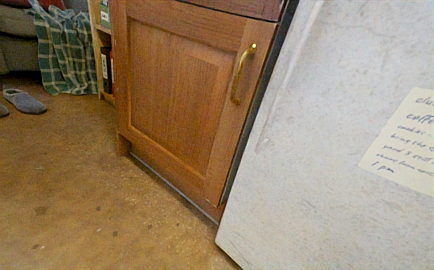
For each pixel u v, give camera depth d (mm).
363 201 405
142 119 830
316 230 478
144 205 840
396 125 347
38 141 1053
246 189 565
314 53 381
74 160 984
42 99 1402
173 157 779
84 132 1181
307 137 428
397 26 318
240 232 627
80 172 929
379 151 368
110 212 790
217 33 519
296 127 435
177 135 727
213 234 791
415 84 323
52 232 703
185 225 799
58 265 632
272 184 510
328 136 405
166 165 819
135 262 665
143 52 708
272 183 510
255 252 612
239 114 544
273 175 501
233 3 475
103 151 1072
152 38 665
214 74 558
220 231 682
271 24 439
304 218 486
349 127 382
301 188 469
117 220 768
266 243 577
